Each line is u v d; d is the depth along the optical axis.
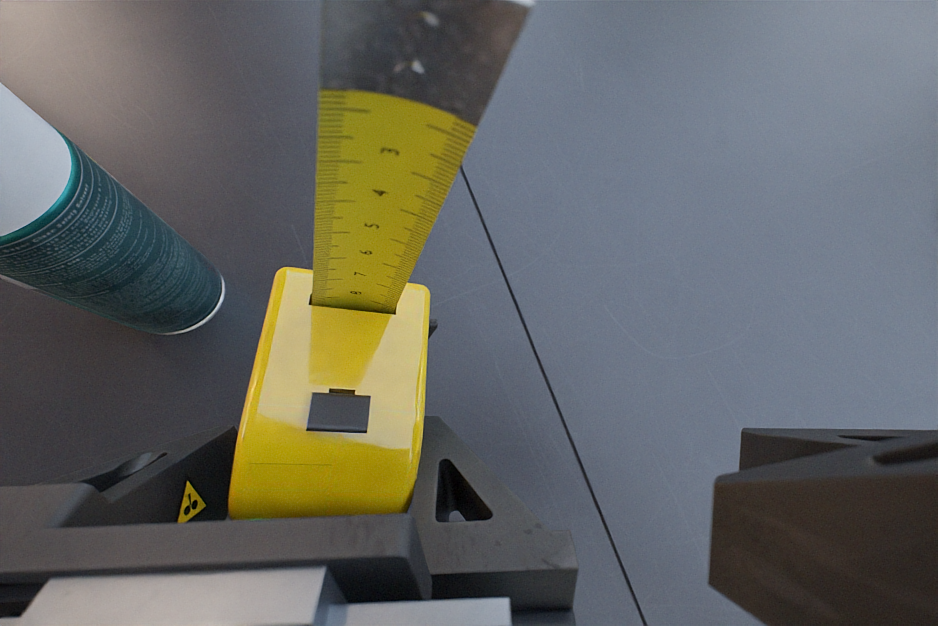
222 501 0.118
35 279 0.179
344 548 0.067
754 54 0.436
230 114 0.337
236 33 0.359
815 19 0.463
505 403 0.303
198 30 0.355
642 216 0.363
